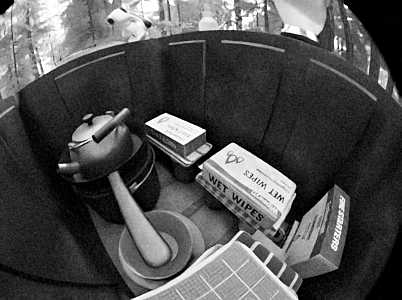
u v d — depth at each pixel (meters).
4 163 0.096
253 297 0.083
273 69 0.178
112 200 0.264
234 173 0.246
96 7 6.369
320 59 0.101
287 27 0.153
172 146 0.361
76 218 0.264
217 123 0.358
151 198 0.349
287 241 0.194
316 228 0.125
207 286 0.101
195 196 0.392
